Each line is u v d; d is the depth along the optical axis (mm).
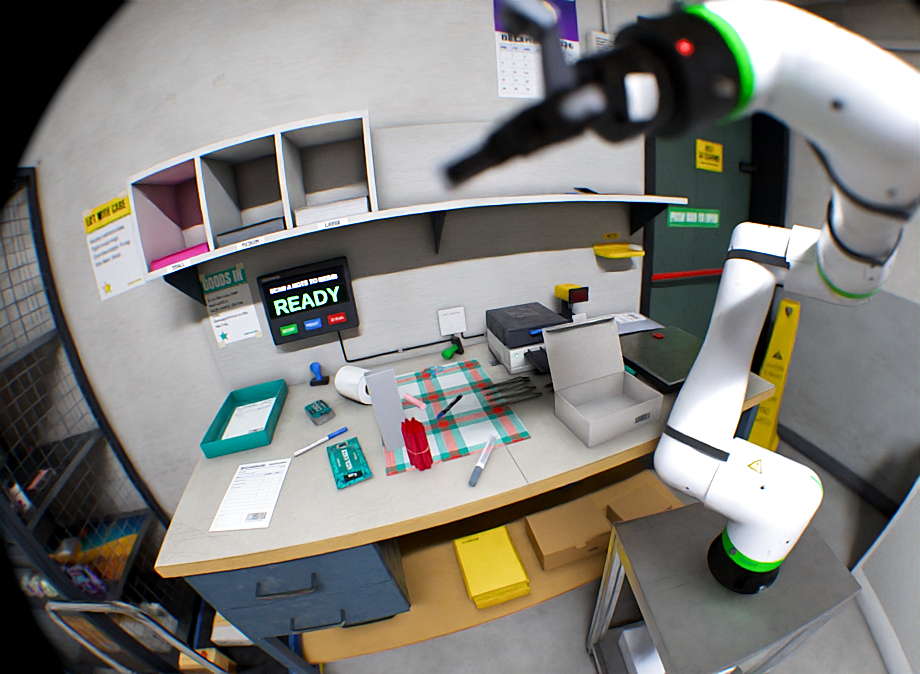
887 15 542
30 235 409
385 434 721
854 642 800
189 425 949
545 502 1453
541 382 979
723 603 514
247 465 689
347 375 896
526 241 1151
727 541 547
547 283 1245
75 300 597
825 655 808
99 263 610
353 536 547
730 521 549
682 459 566
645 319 1256
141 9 310
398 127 851
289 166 657
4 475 294
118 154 516
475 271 1131
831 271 379
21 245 394
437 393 952
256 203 784
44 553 336
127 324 731
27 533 298
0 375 444
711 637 462
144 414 853
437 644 1099
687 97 185
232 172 700
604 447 726
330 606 626
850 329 1413
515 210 1091
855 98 129
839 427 1561
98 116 416
